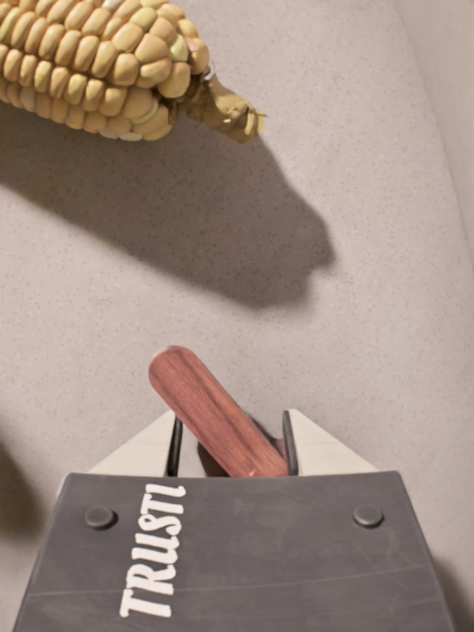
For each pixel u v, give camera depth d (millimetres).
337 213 170
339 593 79
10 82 111
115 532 93
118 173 156
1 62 104
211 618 74
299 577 83
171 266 168
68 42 101
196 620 74
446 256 180
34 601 74
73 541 90
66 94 111
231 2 143
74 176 154
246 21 146
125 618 73
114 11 104
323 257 174
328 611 75
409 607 74
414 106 162
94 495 103
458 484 216
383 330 185
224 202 164
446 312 187
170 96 118
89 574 82
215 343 178
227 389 184
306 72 154
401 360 190
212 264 169
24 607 73
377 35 152
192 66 118
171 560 87
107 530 94
